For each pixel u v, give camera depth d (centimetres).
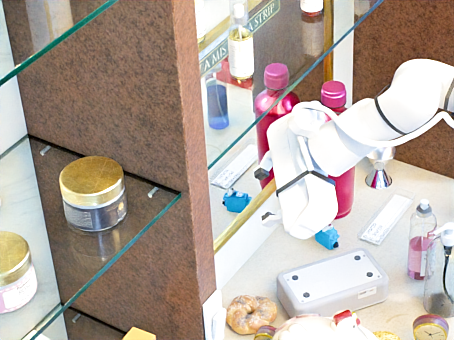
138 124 132.1
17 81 140.7
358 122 158.5
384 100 154.3
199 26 158.1
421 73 154.2
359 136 157.9
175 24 119.8
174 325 150.8
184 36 122.0
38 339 149.4
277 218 167.2
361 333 174.9
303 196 164.0
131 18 122.9
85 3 125.7
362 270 203.0
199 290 143.5
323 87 207.3
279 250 216.0
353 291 199.1
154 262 145.5
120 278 151.9
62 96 137.2
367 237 216.9
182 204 135.7
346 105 232.3
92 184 127.2
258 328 197.7
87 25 127.5
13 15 134.0
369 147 160.1
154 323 153.2
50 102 139.2
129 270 149.6
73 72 133.5
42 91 138.9
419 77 153.1
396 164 235.0
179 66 123.0
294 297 198.4
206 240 141.0
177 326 150.5
